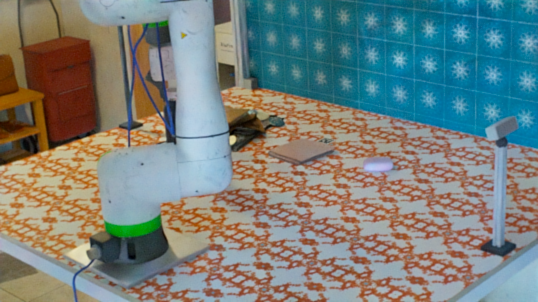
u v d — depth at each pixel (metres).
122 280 2.107
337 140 2.920
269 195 2.544
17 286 4.082
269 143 2.930
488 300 3.445
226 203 2.510
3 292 4.037
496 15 2.717
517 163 2.657
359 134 2.960
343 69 3.188
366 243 2.238
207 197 2.556
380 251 2.195
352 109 3.200
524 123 2.755
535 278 3.268
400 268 2.111
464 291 2.012
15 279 4.144
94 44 5.521
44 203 2.582
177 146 2.180
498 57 2.753
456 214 2.361
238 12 3.413
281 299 2.011
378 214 2.388
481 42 2.778
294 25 3.289
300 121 3.113
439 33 2.873
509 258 2.132
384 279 2.067
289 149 2.812
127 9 2.068
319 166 2.723
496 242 2.161
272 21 3.359
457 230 2.275
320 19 3.196
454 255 2.154
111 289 2.115
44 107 5.361
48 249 2.308
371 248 2.212
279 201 2.502
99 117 5.705
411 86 3.007
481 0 2.738
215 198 2.546
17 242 2.373
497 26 2.725
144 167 2.130
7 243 2.436
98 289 2.176
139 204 2.146
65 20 5.655
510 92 2.758
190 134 2.143
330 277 2.090
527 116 2.742
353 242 2.247
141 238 2.174
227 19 8.111
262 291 2.048
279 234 2.312
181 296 2.048
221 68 4.246
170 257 2.201
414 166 2.680
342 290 2.032
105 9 2.058
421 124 3.015
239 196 2.550
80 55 5.404
